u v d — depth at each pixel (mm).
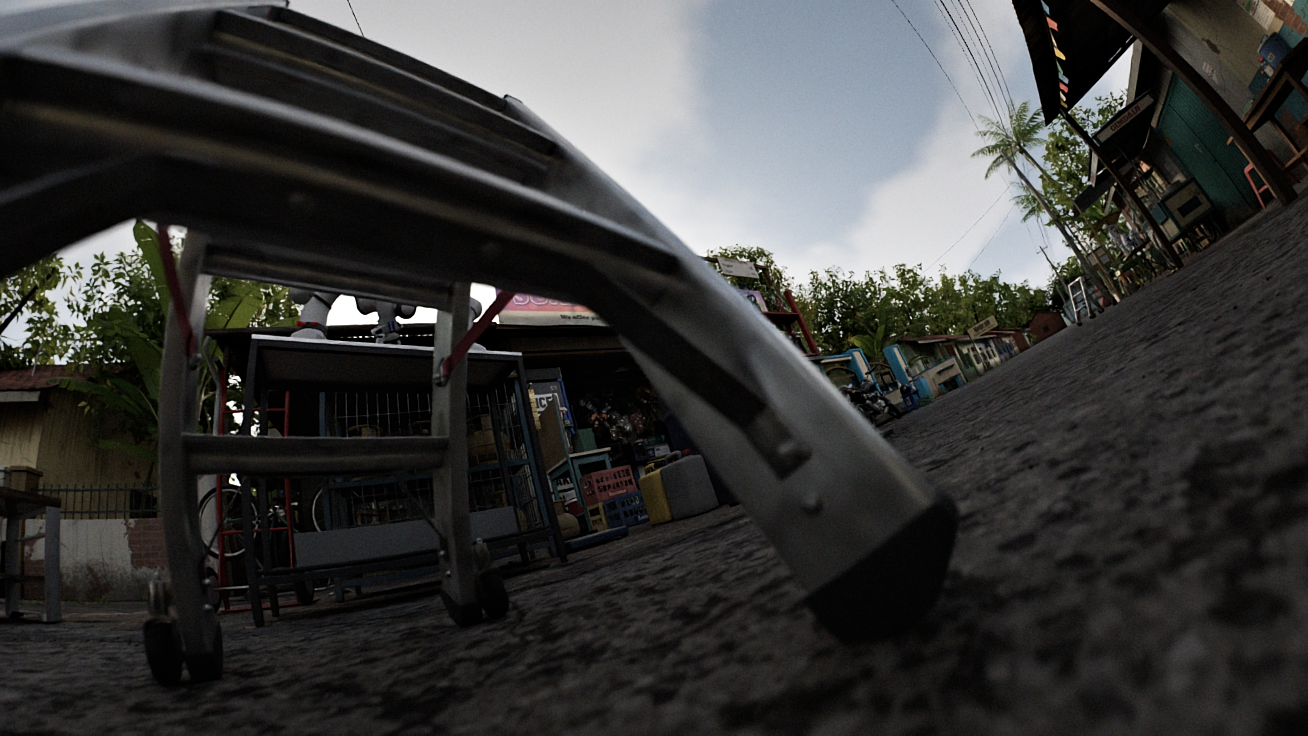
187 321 263
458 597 504
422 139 355
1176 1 1663
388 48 393
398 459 499
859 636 173
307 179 118
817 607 191
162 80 61
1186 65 922
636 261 274
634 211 323
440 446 545
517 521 1591
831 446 205
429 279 558
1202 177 3276
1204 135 2685
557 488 4241
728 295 258
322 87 238
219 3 138
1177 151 3623
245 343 3240
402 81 285
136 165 60
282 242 152
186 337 264
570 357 5619
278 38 192
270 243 148
